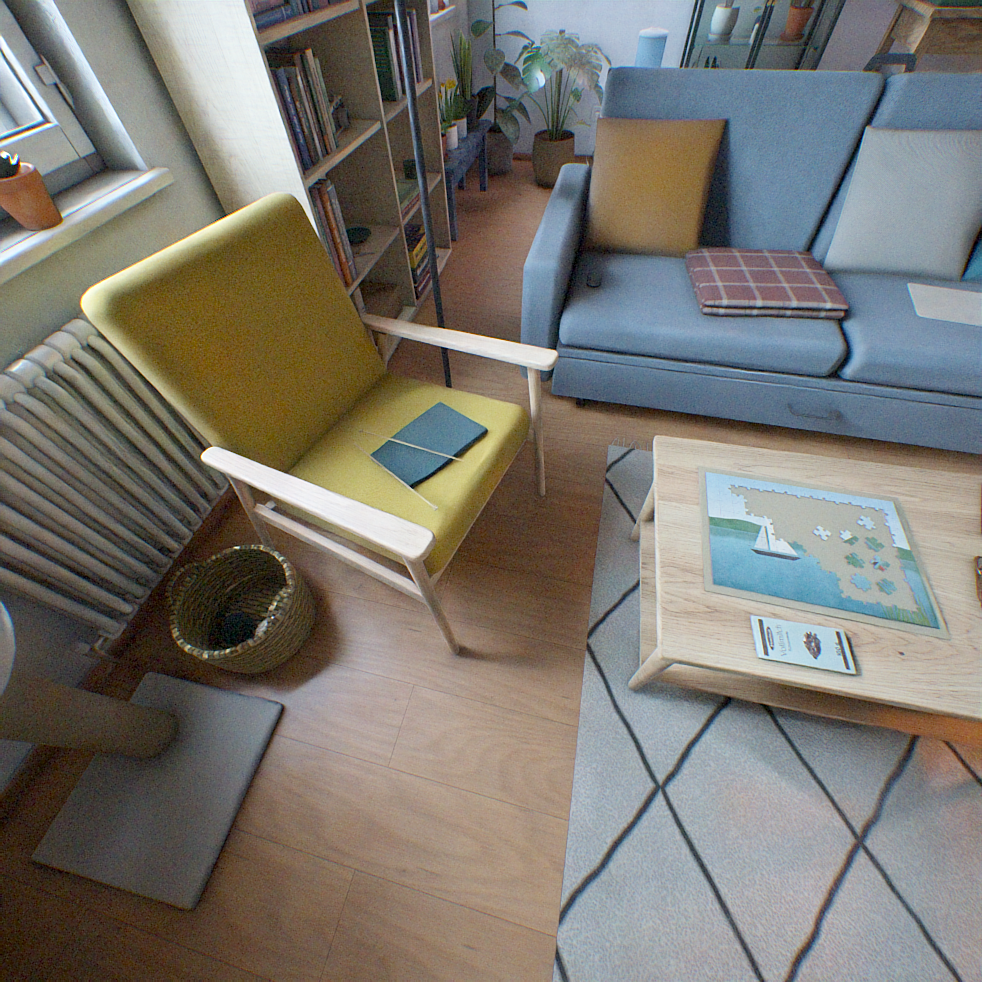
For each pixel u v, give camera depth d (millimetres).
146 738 986
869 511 935
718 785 1004
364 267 1586
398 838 966
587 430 1681
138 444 1043
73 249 950
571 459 1597
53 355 863
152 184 1050
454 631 1235
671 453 1049
